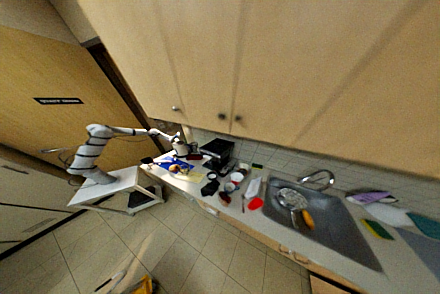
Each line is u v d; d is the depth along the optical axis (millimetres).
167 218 1137
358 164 564
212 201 609
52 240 928
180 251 905
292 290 750
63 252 864
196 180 741
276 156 787
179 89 436
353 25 175
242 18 223
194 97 430
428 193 512
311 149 361
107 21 367
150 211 1195
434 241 482
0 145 759
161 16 286
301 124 319
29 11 693
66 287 714
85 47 886
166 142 2174
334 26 183
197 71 348
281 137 380
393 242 471
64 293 693
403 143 247
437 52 160
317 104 268
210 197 632
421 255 434
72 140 1001
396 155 269
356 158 317
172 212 1197
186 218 1147
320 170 620
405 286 358
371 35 174
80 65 888
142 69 450
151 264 829
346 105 246
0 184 666
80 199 685
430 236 495
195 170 849
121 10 321
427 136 223
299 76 247
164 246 929
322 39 197
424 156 247
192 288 736
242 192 677
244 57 268
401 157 267
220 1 221
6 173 667
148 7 285
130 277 766
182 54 331
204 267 828
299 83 255
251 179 788
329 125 288
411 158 260
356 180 634
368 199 579
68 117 932
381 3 154
